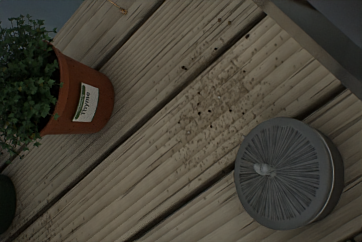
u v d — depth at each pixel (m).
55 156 0.636
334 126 0.391
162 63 0.529
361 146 0.374
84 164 0.594
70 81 0.512
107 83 0.569
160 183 0.507
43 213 0.657
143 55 0.551
